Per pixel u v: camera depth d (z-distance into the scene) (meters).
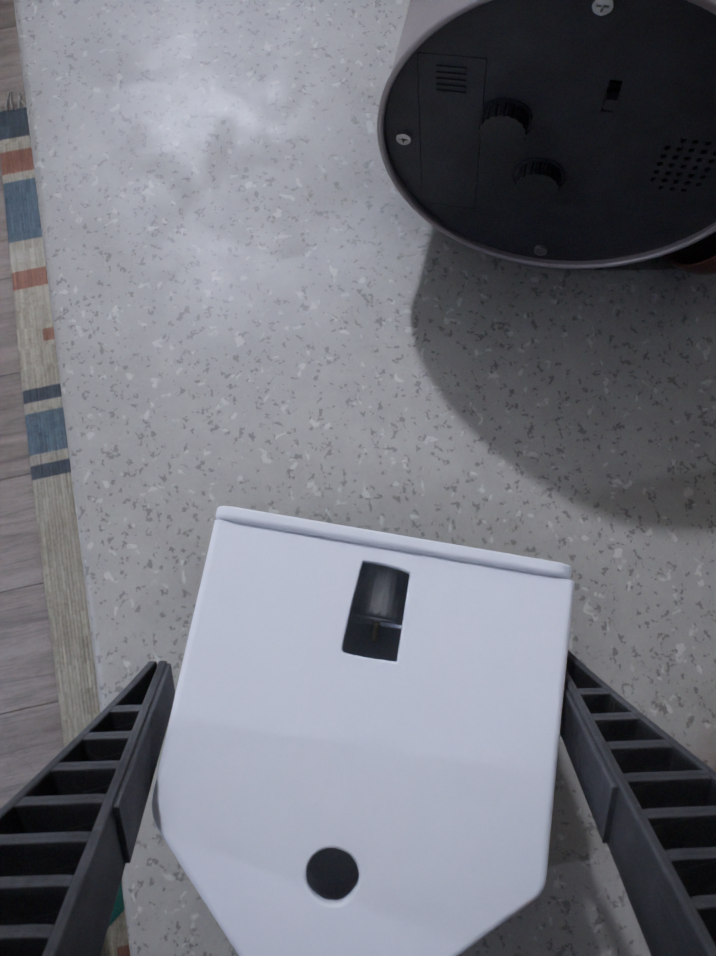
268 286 0.252
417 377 0.243
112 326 0.249
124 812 0.122
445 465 0.235
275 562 0.148
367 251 0.255
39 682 1.099
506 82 0.180
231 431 0.239
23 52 0.279
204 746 0.139
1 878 0.105
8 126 1.351
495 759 0.138
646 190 0.206
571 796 0.209
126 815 0.123
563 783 0.210
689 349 0.244
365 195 0.261
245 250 0.256
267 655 0.143
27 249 1.284
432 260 0.254
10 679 1.101
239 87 0.274
